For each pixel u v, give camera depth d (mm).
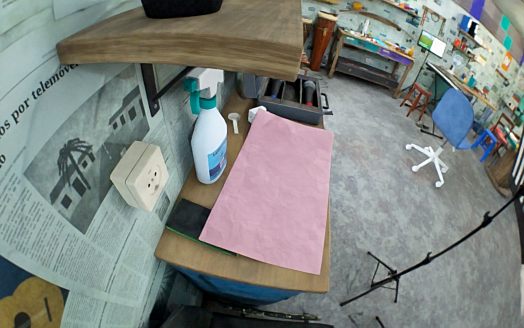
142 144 239
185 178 459
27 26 54
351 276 1060
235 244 368
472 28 1777
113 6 132
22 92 70
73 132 135
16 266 61
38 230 94
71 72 116
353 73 2748
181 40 89
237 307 573
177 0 98
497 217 1427
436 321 776
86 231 161
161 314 374
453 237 1259
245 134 594
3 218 57
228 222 397
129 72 197
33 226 89
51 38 81
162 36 87
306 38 2712
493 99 2517
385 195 1520
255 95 624
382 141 2015
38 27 64
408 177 1698
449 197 1581
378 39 2640
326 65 3138
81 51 93
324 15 2335
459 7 1728
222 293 683
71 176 138
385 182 1619
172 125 346
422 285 990
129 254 252
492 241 1196
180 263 334
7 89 55
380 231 1290
